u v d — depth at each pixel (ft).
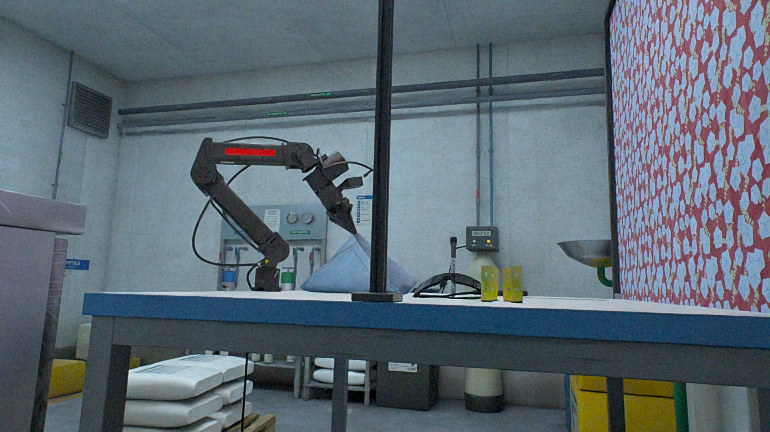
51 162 13.869
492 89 12.943
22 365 1.423
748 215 2.365
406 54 13.971
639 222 4.470
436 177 13.204
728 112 2.574
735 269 2.514
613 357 1.943
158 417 6.420
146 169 15.792
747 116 2.365
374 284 2.298
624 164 5.065
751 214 2.335
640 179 4.414
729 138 2.565
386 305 2.167
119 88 16.208
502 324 2.033
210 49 14.030
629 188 4.851
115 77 16.060
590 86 12.486
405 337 2.158
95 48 14.190
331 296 3.022
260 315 2.310
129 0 11.705
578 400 7.264
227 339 2.370
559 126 12.543
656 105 3.887
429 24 12.375
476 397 11.083
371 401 11.806
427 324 2.110
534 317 2.006
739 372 1.832
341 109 13.584
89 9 12.153
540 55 12.944
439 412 10.944
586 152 12.274
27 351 1.437
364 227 13.542
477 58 13.183
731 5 2.531
